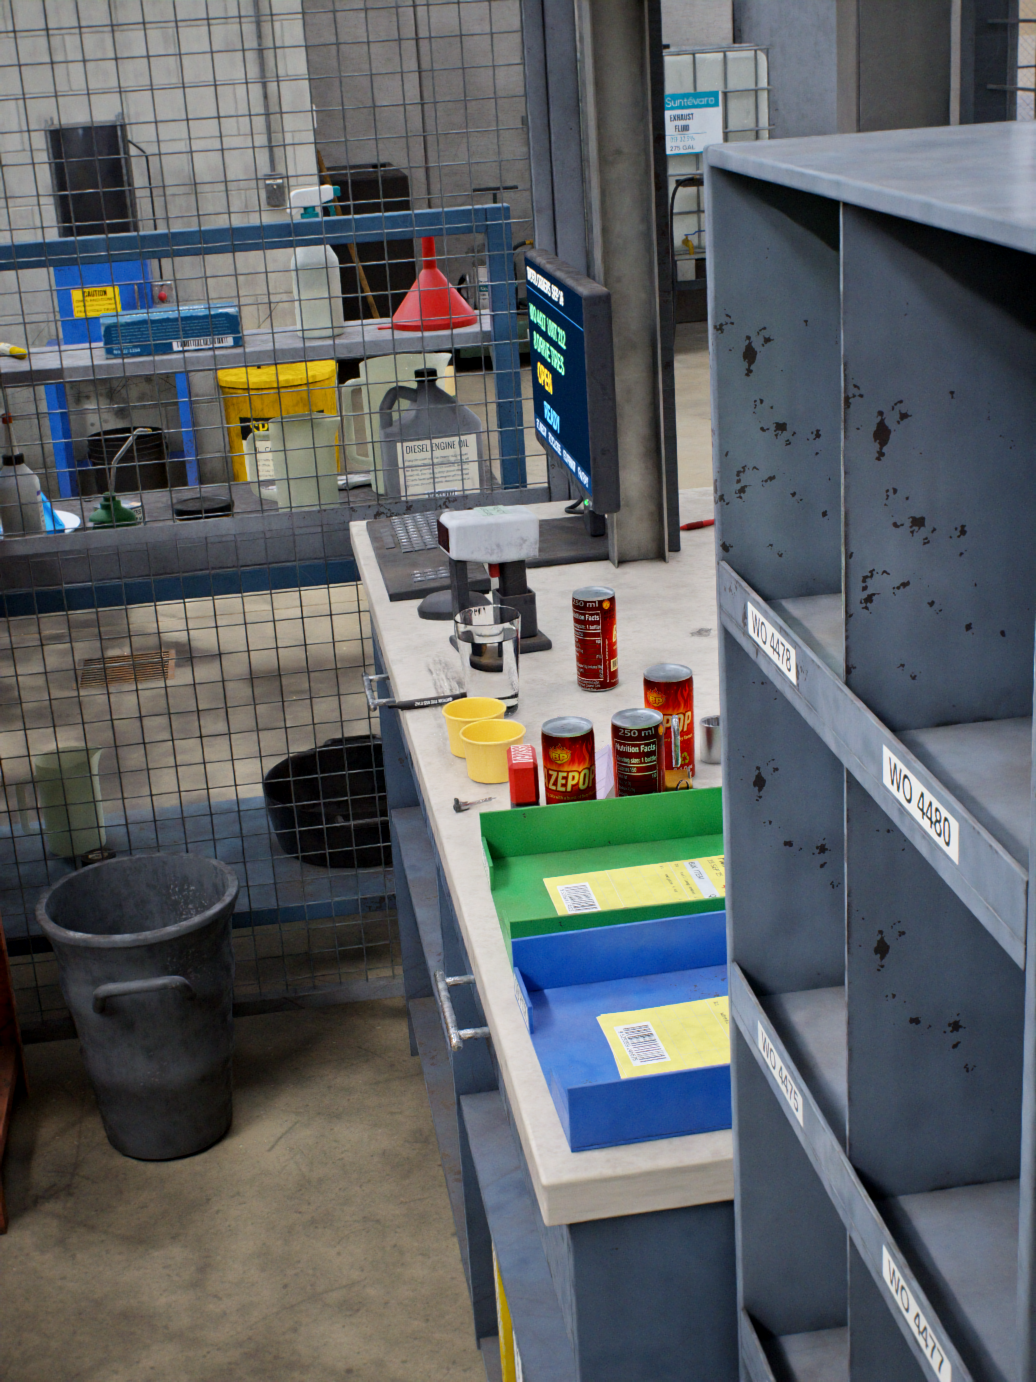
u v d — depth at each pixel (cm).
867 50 157.2
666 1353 147.8
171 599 349.7
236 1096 348.8
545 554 294.7
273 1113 342.6
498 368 345.3
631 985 166.3
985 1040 109.0
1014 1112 110.9
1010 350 96.2
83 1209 318.2
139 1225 313.0
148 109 733.1
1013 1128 111.2
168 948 311.9
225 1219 313.1
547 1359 200.3
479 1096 249.6
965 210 76.3
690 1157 141.9
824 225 118.0
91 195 699.8
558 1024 160.8
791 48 1112.7
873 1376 115.4
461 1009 246.2
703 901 169.7
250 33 730.0
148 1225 312.8
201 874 336.7
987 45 154.6
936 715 102.0
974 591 100.1
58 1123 343.9
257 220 752.3
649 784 194.9
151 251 329.6
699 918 166.9
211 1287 296.4
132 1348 283.9
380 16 1058.8
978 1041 109.0
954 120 1126.2
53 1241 310.3
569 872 188.7
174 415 771.4
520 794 196.6
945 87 159.2
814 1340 143.6
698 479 770.8
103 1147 335.6
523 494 337.2
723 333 119.2
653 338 281.7
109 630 625.7
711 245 117.4
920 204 81.0
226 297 759.8
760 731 128.2
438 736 227.5
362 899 374.6
